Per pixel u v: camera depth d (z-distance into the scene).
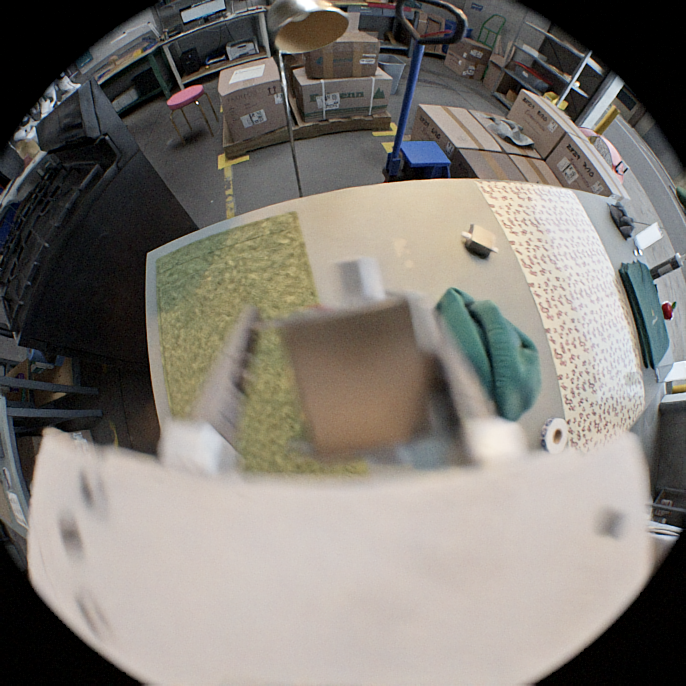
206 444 0.054
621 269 0.462
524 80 1.239
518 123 1.027
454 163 1.062
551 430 0.378
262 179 1.414
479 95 1.753
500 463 0.052
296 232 0.453
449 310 0.346
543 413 0.403
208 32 1.210
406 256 0.451
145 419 1.157
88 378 1.185
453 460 0.065
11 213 0.822
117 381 1.188
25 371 0.959
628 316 0.444
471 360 0.304
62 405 1.144
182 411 0.397
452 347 0.079
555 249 0.466
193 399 0.401
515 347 0.280
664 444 1.017
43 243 0.321
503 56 1.265
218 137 1.518
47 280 0.369
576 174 0.834
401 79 1.731
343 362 0.079
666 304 0.409
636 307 0.426
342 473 0.384
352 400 0.080
